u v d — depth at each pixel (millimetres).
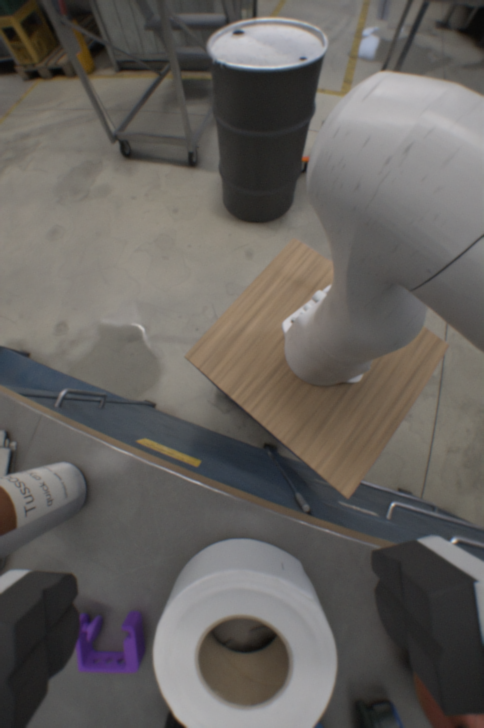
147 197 1523
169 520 241
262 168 1055
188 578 192
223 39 790
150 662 206
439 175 103
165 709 192
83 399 635
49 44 2022
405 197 117
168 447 478
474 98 95
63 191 1623
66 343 1305
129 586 227
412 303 219
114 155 1670
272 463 700
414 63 1739
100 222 1506
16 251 1520
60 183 1650
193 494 246
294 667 156
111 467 259
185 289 1321
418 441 1025
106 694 199
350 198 139
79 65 1075
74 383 1056
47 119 1919
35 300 1399
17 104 2077
